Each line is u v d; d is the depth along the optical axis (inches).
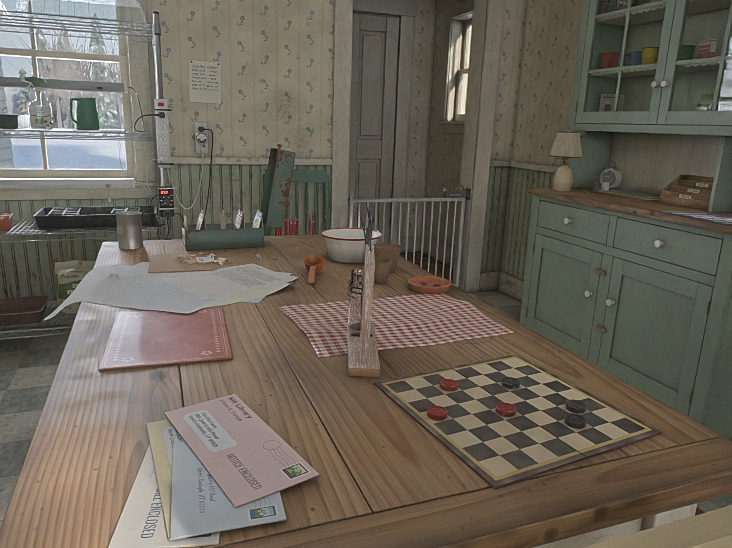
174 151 125.20
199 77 123.16
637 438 30.49
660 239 88.63
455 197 153.74
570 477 27.12
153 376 36.10
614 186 116.49
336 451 28.58
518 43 147.80
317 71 131.67
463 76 187.13
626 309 96.36
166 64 120.36
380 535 22.86
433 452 28.79
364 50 184.92
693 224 81.96
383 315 48.70
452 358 40.54
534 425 31.45
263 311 49.07
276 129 131.71
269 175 75.84
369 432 30.45
